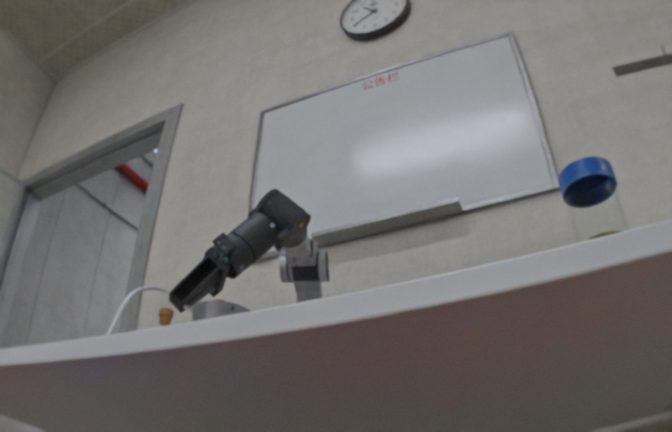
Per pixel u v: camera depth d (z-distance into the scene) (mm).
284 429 782
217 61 2241
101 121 2481
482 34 1640
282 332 428
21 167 2732
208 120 2039
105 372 555
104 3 2657
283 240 813
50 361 541
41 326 2652
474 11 1712
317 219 1535
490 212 1321
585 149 1284
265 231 795
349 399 612
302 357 478
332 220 1510
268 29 2193
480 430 821
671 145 1174
